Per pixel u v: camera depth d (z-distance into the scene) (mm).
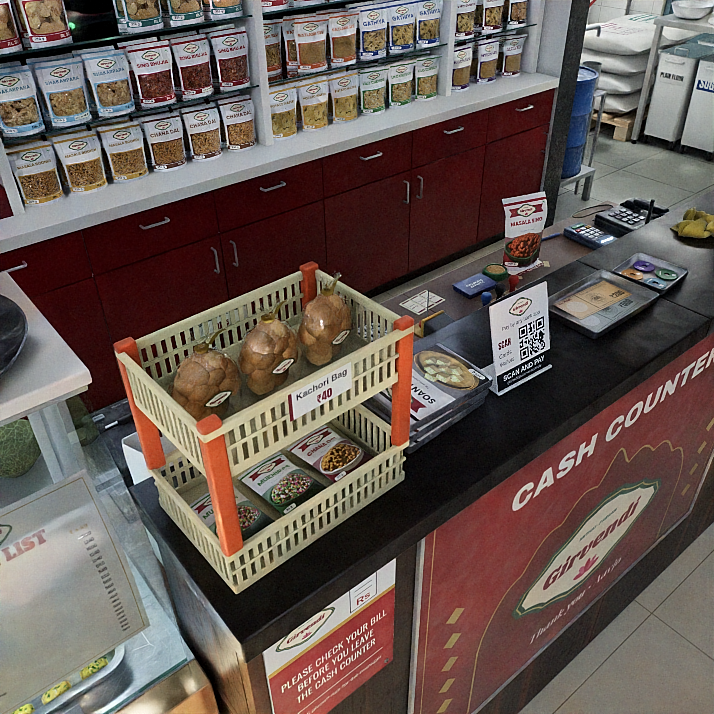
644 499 1588
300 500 883
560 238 2212
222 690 1032
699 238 1503
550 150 3693
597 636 1941
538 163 3706
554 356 1165
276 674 876
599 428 1203
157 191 2383
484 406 1063
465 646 1273
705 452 1749
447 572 1070
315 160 2747
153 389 709
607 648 1911
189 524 834
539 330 1100
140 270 2473
